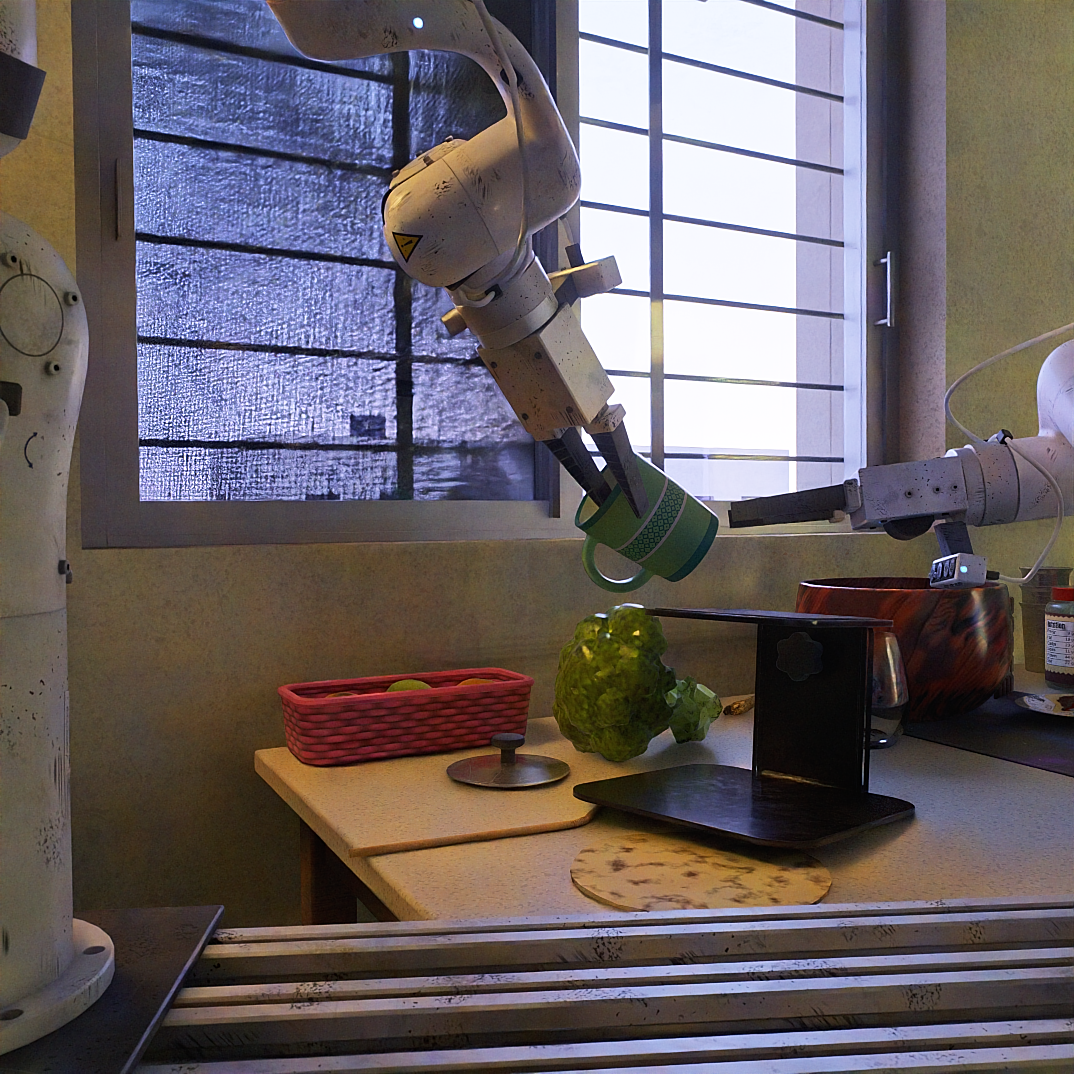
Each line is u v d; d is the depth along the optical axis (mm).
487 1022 403
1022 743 982
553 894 604
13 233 370
